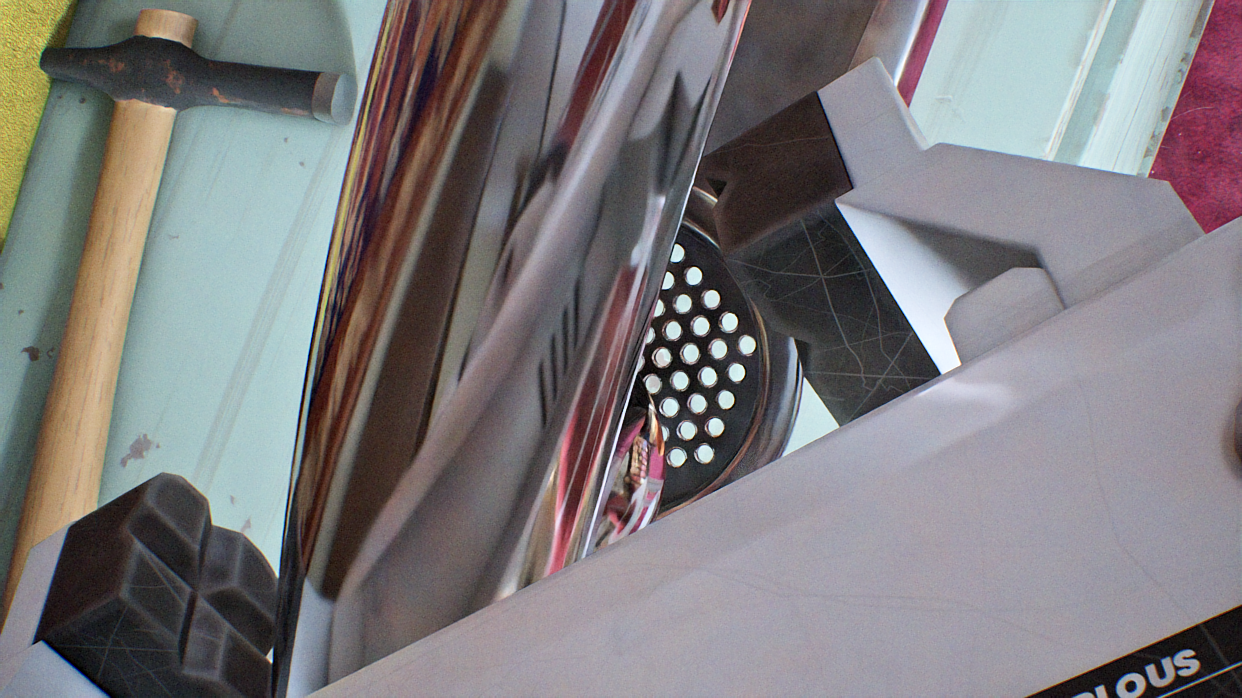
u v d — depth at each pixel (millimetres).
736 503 67
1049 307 75
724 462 126
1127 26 371
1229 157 1099
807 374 104
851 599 58
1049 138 353
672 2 83
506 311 88
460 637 71
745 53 131
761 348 123
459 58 84
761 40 130
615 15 82
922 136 107
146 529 121
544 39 83
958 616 55
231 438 402
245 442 401
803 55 129
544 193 85
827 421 361
